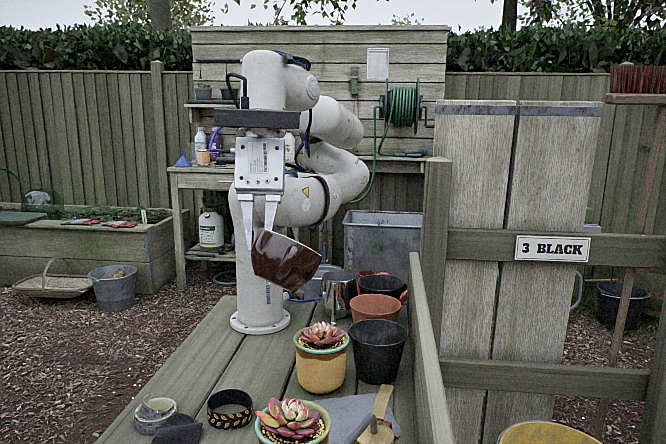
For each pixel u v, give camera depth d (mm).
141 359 2451
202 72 3526
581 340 2738
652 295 2907
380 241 3156
